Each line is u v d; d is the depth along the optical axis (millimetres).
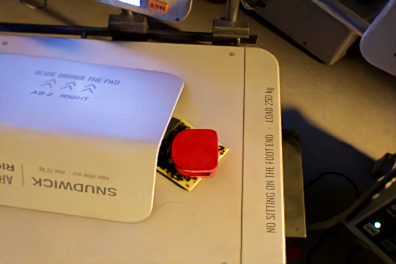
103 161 500
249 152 601
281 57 1624
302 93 1542
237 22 716
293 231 870
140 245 529
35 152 503
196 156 517
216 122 623
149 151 492
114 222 542
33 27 716
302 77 1579
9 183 527
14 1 1717
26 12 1690
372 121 1493
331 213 1316
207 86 656
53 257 518
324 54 1549
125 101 572
